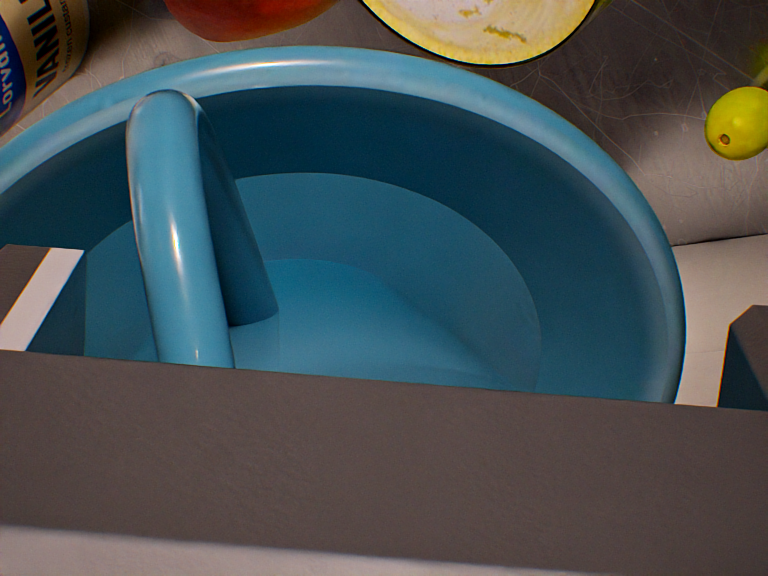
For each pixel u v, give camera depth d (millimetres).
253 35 610
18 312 171
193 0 592
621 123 631
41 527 109
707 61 605
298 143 243
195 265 179
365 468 118
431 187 251
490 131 242
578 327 266
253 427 122
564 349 269
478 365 230
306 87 235
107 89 236
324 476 117
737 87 604
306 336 225
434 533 112
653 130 627
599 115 634
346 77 235
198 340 177
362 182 250
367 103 238
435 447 121
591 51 624
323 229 254
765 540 114
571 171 247
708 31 600
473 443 122
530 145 244
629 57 618
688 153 624
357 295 243
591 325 266
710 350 566
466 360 230
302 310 234
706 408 129
